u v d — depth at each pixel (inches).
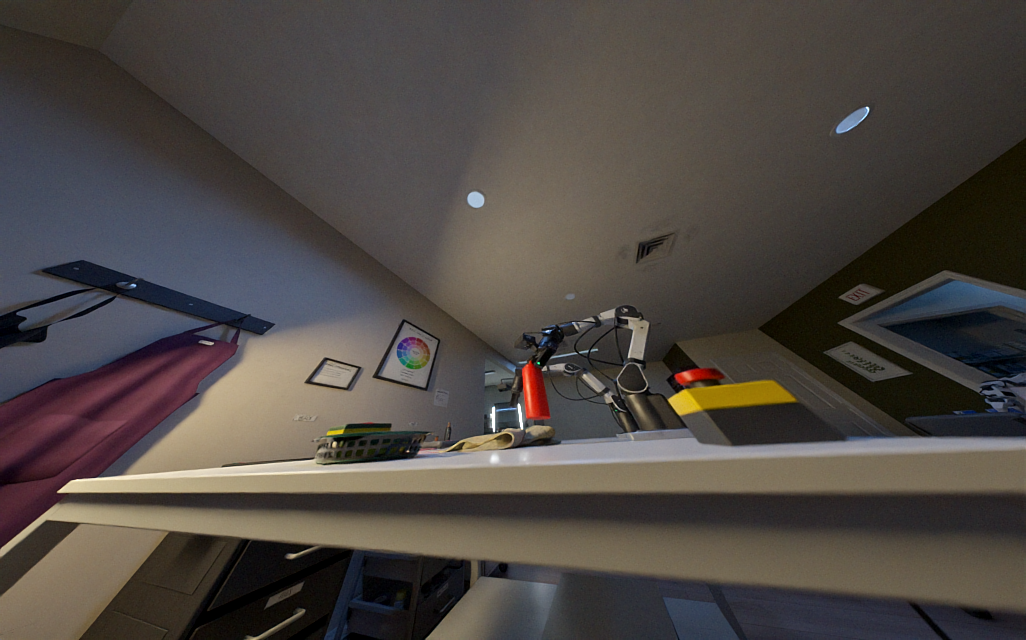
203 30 32.35
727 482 3.84
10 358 20.46
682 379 8.15
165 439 26.01
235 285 37.35
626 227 67.73
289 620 18.99
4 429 18.76
